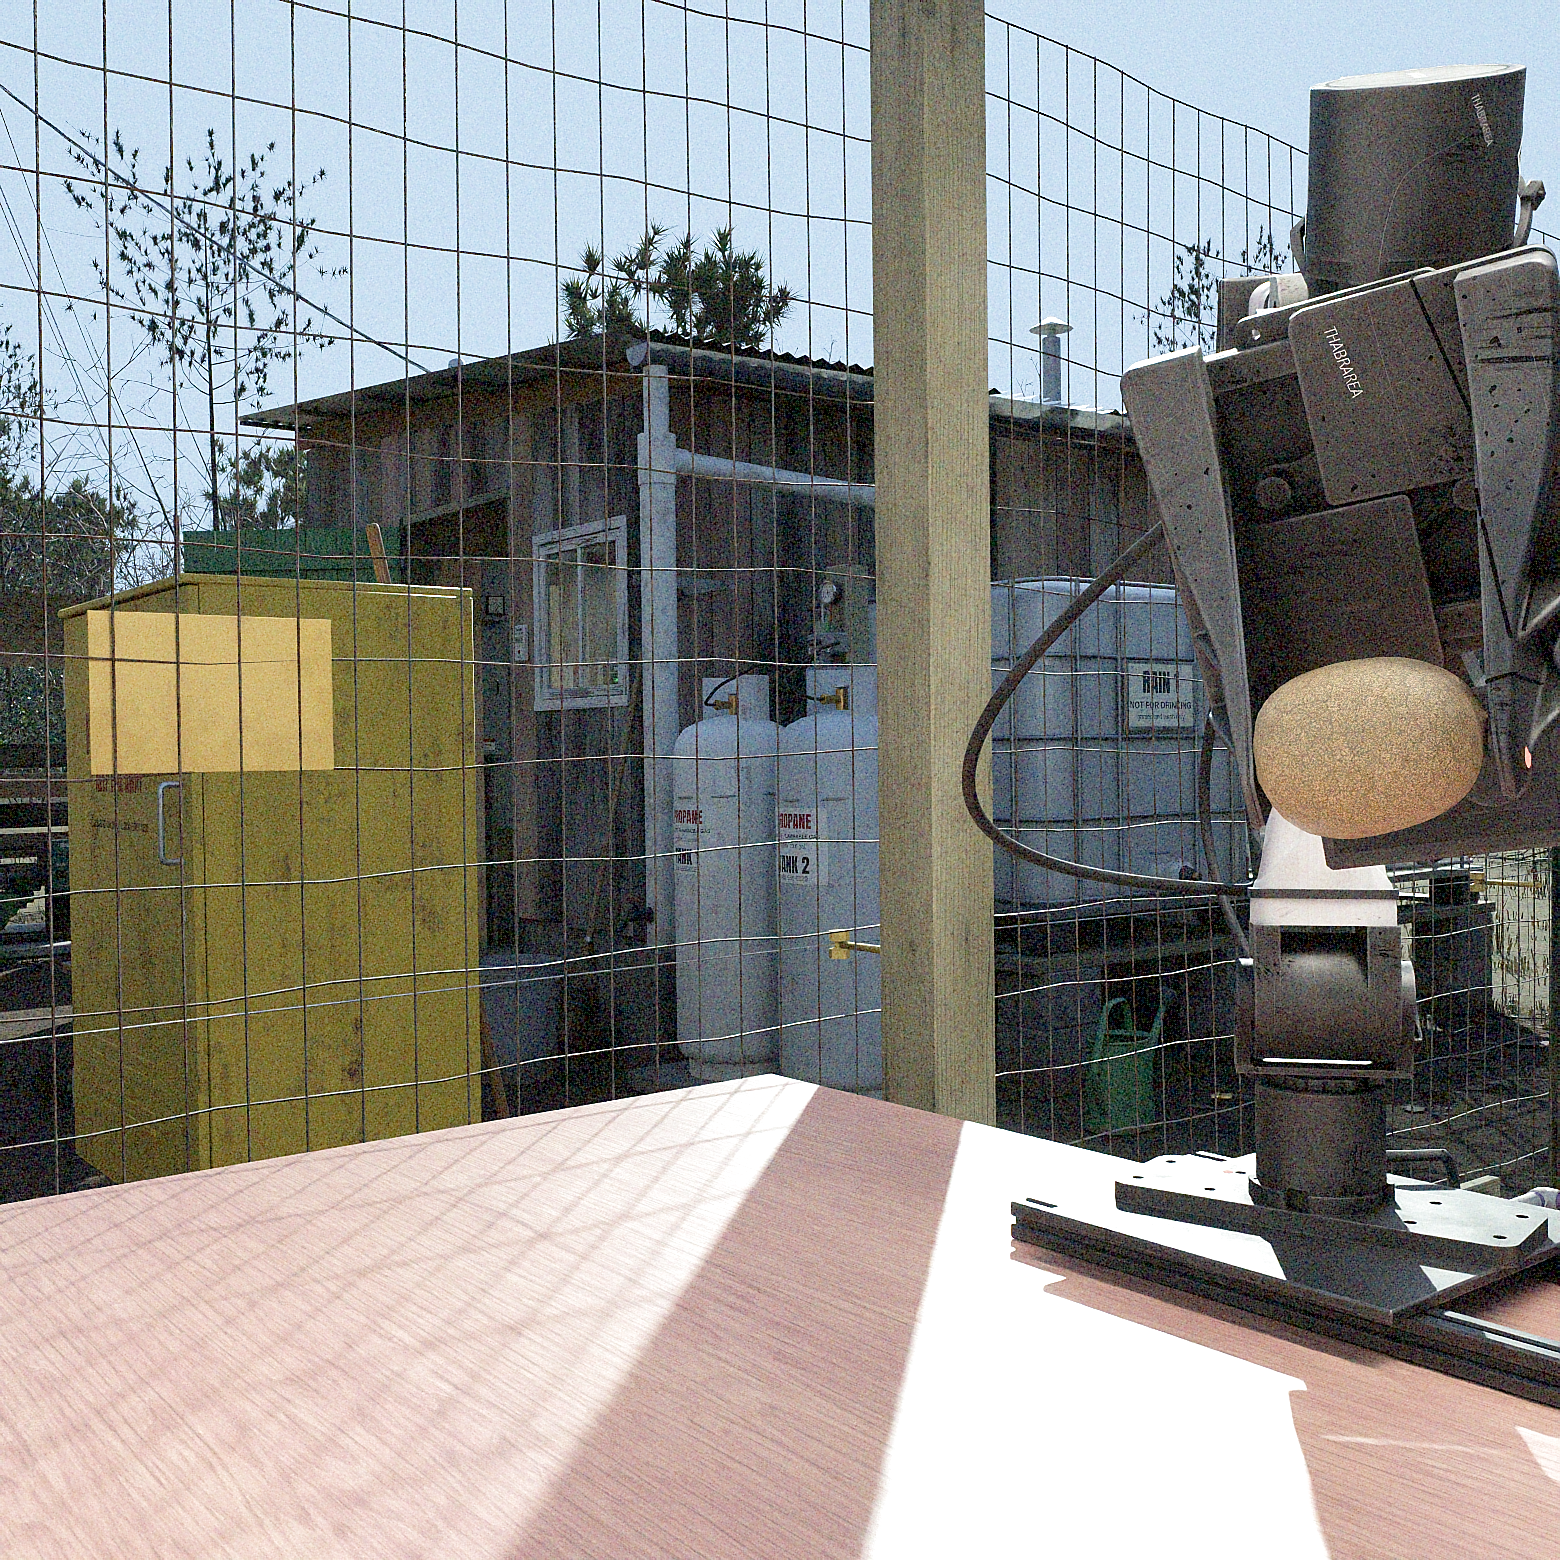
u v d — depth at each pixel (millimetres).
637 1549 536
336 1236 892
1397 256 452
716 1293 788
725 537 5666
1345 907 764
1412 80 444
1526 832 437
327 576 7174
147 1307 780
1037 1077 4656
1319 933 789
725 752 4613
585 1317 757
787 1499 570
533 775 6300
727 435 5669
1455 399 394
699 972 1626
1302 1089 791
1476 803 440
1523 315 367
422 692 2925
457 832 2968
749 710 4699
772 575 5792
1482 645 429
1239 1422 629
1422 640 422
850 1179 994
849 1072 4228
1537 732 367
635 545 5680
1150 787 4961
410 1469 599
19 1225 922
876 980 4240
